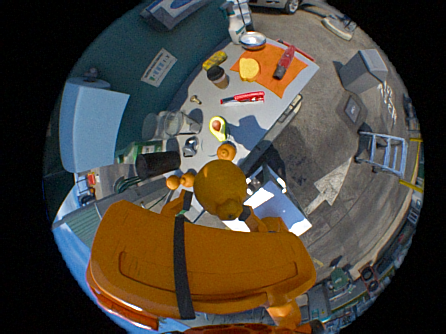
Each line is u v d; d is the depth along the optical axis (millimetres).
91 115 78
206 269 50
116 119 157
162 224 62
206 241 68
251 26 652
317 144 1088
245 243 79
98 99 75
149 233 52
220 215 103
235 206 101
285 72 278
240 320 1631
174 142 482
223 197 106
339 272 938
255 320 1403
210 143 440
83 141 83
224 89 377
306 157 1158
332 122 961
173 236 60
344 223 1127
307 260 72
